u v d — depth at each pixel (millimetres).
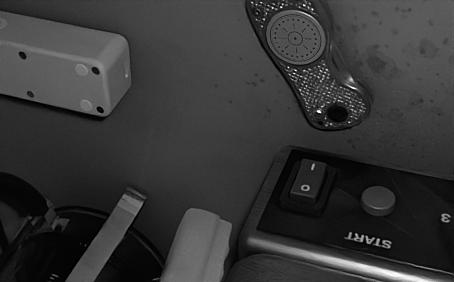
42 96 327
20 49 313
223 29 302
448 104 285
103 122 365
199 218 154
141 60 330
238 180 355
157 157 366
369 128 307
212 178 361
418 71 281
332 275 252
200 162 357
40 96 328
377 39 279
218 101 328
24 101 377
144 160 371
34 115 381
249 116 327
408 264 253
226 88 322
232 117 331
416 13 266
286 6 273
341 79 285
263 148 336
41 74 319
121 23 320
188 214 156
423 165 309
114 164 382
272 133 328
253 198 360
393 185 287
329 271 254
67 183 407
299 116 316
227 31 302
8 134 399
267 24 282
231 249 391
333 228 269
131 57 331
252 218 277
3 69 325
